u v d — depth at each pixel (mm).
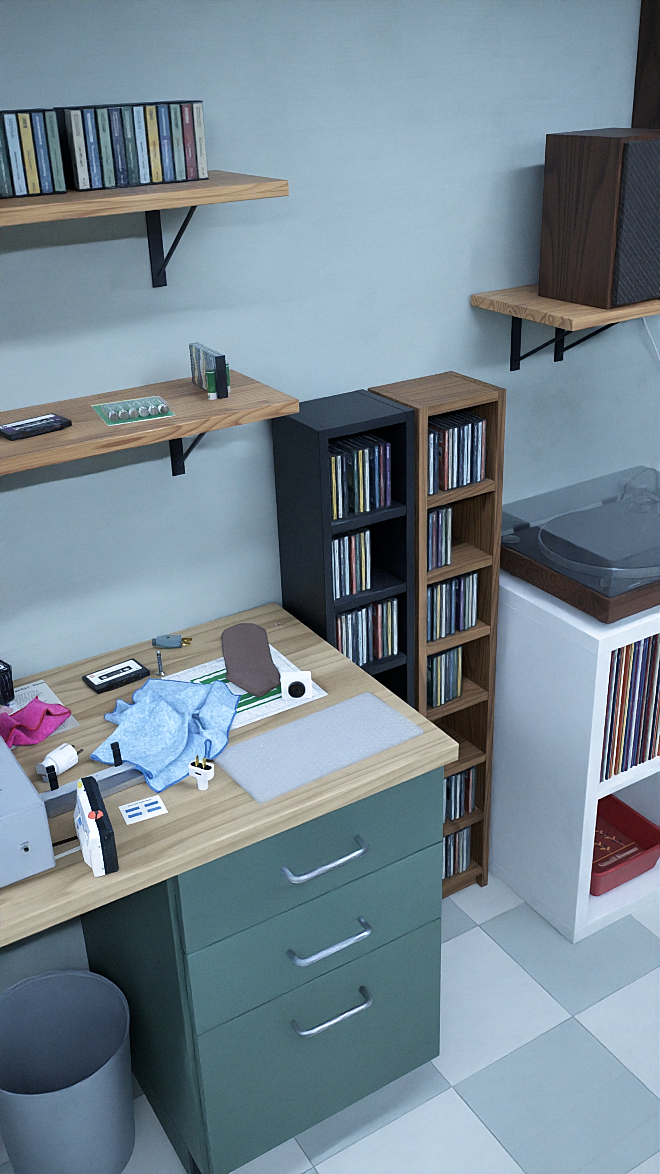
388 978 1840
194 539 2009
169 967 1642
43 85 1595
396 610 2100
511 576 2298
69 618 1932
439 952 1888
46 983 1954
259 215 1846
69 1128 1778
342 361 2038
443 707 2259
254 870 1584
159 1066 1885
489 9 1934
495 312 2186
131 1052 2069
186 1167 1907
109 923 1938
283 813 1541
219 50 1711
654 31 2089
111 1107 1825
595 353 2371
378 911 1763
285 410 1730
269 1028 1727
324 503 1904
